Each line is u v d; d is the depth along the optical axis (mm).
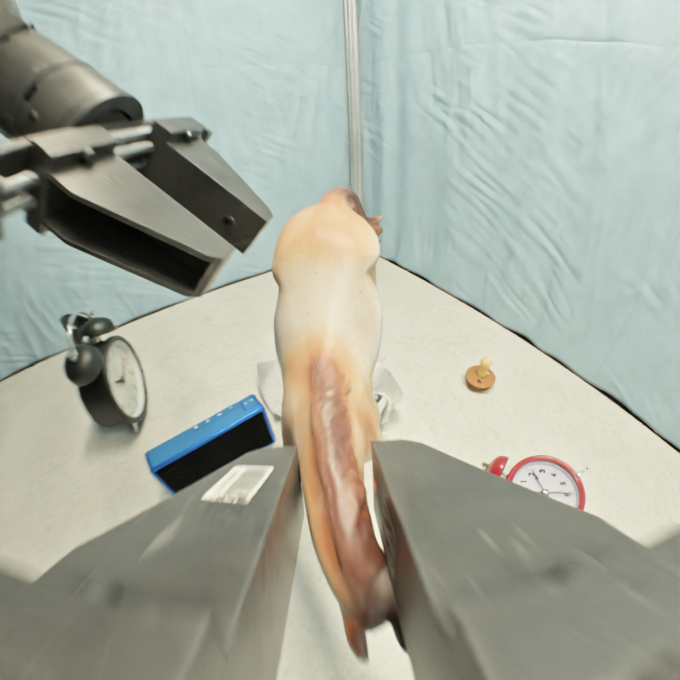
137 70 331
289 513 67
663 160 190
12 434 334
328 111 552
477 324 504
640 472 255
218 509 54
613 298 309
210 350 482
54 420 362
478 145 393
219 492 61
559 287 379
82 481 289
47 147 64
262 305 582
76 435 344
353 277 120
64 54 76
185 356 473
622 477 256
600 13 158
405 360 443
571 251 342
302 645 179
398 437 342
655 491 231
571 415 338
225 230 152
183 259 120
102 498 275
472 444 325
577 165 287
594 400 351
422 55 383
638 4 120
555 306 394
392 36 402
